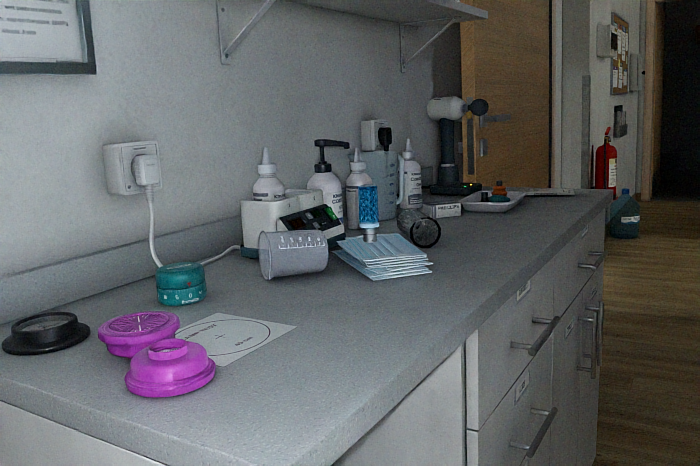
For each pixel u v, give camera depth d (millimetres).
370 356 641
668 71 8770
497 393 941
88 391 589
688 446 2011
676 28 8609
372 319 753
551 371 1251
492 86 2023
